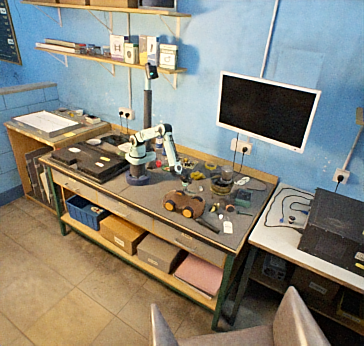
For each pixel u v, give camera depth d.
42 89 2.637
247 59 1.659
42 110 2.535
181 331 1.716
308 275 1.666
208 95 1.900
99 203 1.841
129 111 2.306
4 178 2.593
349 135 1.530
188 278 1.721
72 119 2.367
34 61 2.790
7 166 2.580
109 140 2.276
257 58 1.626
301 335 1.060
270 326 1.343
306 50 1.474
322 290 1.649
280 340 1.143
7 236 2.311
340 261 1.203
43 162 1.933
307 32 1.438
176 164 1.376
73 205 2.144
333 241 1.181
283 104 1.226
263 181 1.892
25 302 1.805
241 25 1.598
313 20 1.403
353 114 1.478
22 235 2.336
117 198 1.623
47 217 2.563
